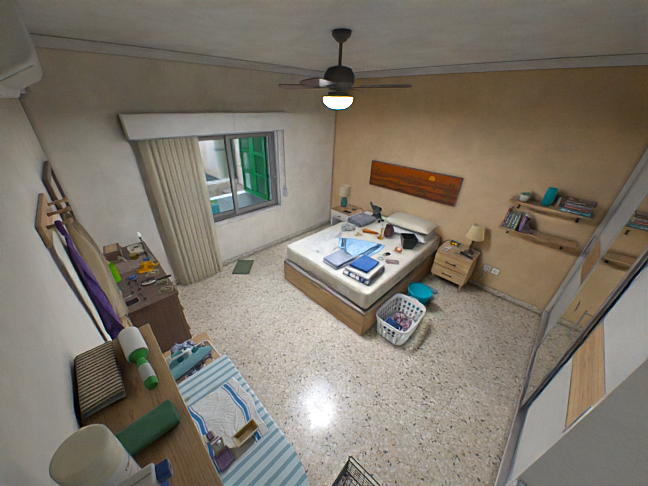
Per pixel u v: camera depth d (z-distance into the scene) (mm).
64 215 1190
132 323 1857
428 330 2792
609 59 2037
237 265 3790
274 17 1422
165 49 2337
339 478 1558
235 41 1999
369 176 4210
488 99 2732
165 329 2069
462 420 1984
